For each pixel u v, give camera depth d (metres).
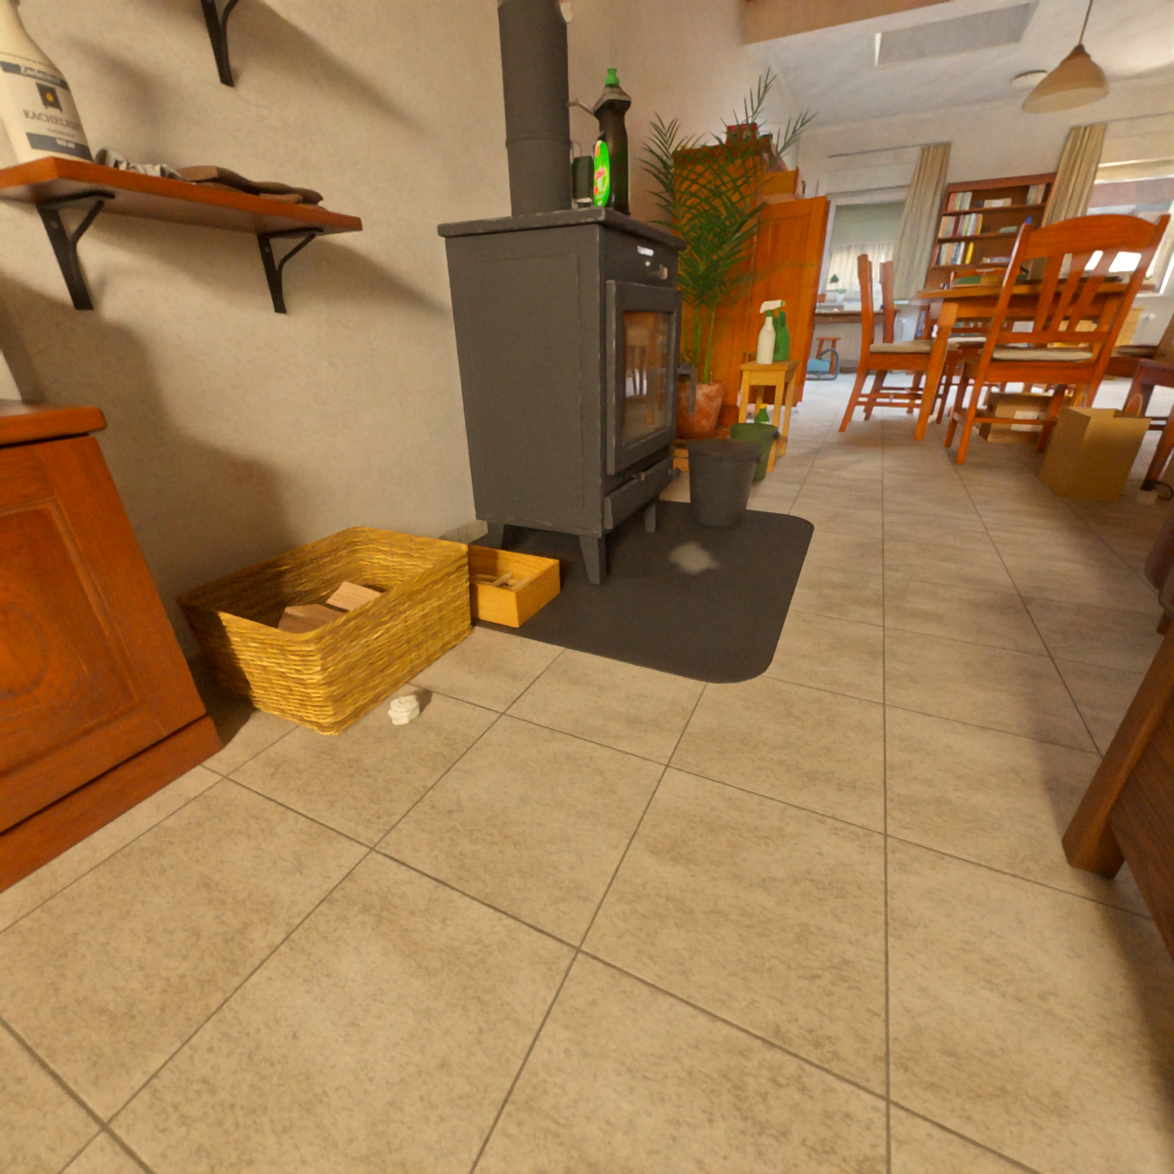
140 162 0.827
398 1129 0.466
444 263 1.425
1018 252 2.171
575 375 1.197
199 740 0.851
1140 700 0.599
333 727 0.907
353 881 0.676
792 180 3.028
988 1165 0.441
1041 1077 0.492
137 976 0.580
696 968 0.579
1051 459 2.232
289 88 1.003
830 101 5.813
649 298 1.275
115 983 0.574
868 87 5.480
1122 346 2.667
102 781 0.741
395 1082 0.495
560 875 0.679
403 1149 0.454
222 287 0.959
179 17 0.839
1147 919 0.619
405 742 0.902
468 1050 0.516
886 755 0.860
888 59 4.974
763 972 0.575
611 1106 0.478
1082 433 2.001
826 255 7.120
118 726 0.737
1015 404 2.948
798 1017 0.537
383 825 0.752
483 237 1.167
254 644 0.873
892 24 3.818
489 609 1.244
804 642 1.167
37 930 0.626
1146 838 0.559
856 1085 0.488
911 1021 0.532
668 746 0.885
